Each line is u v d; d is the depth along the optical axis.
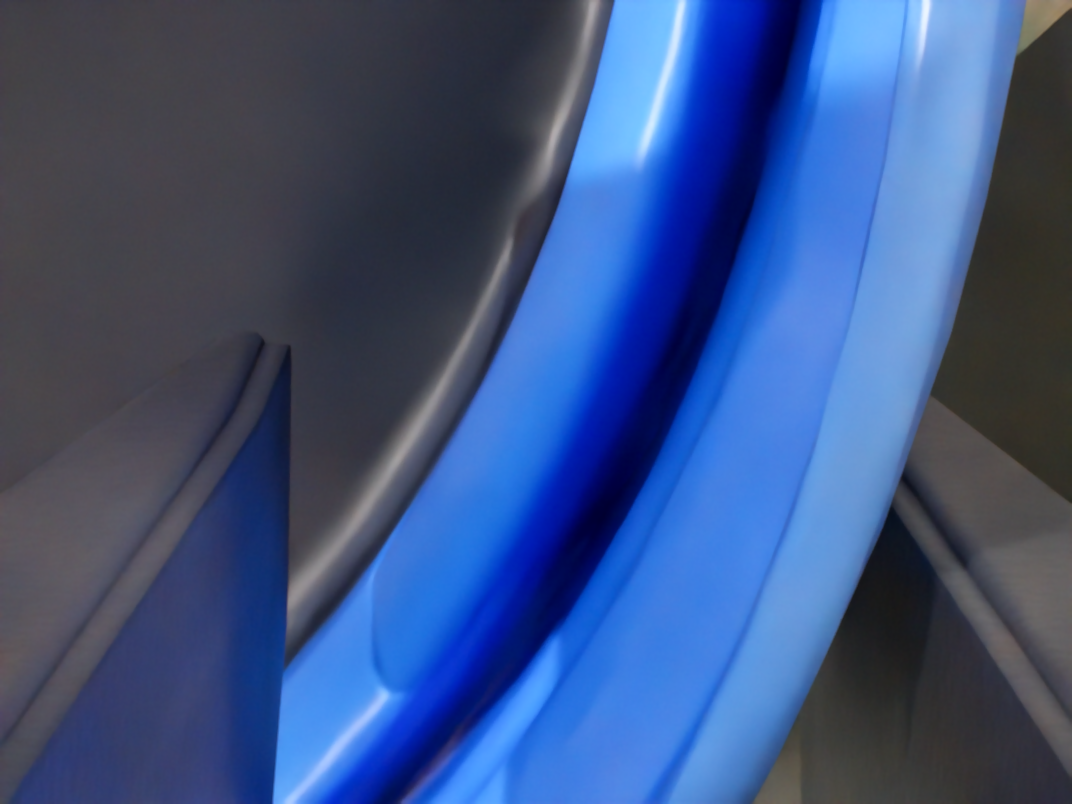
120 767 0.079
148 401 0.102
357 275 0.119
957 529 0.090
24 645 0.075
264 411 0.105
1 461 0.126
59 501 0.089
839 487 0.083
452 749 0.120
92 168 0.119
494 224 0.117
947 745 0.085
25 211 0.120
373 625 0.117
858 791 0.099
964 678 0.083
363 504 0.124
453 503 0.114
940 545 0.090
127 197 0.119
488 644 0.116
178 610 0.088
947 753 0.085
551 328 0.109
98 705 0.076
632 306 0.107
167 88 0.117
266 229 0.119
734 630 0.100
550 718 0.110
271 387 0.107
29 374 0.124
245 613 0.101
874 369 0.081
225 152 0.118
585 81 0.114
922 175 0.078
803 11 0.103
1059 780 0.071
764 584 0.086
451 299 0.119
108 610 0.080
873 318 0.081
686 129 0.103
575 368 0.108
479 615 0.114
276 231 0.119
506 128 0.116
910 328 0.080
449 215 0.118
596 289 0.107
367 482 0.124
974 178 0.080
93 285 0.122
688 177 0.104
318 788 0.118
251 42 0.115
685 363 0.110
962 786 0.082
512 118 0.115
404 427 0.122
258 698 0.106
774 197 0.105
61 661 0.076
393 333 0.120
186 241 0.120
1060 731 0.073
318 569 0.126
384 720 0.116
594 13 0.113
